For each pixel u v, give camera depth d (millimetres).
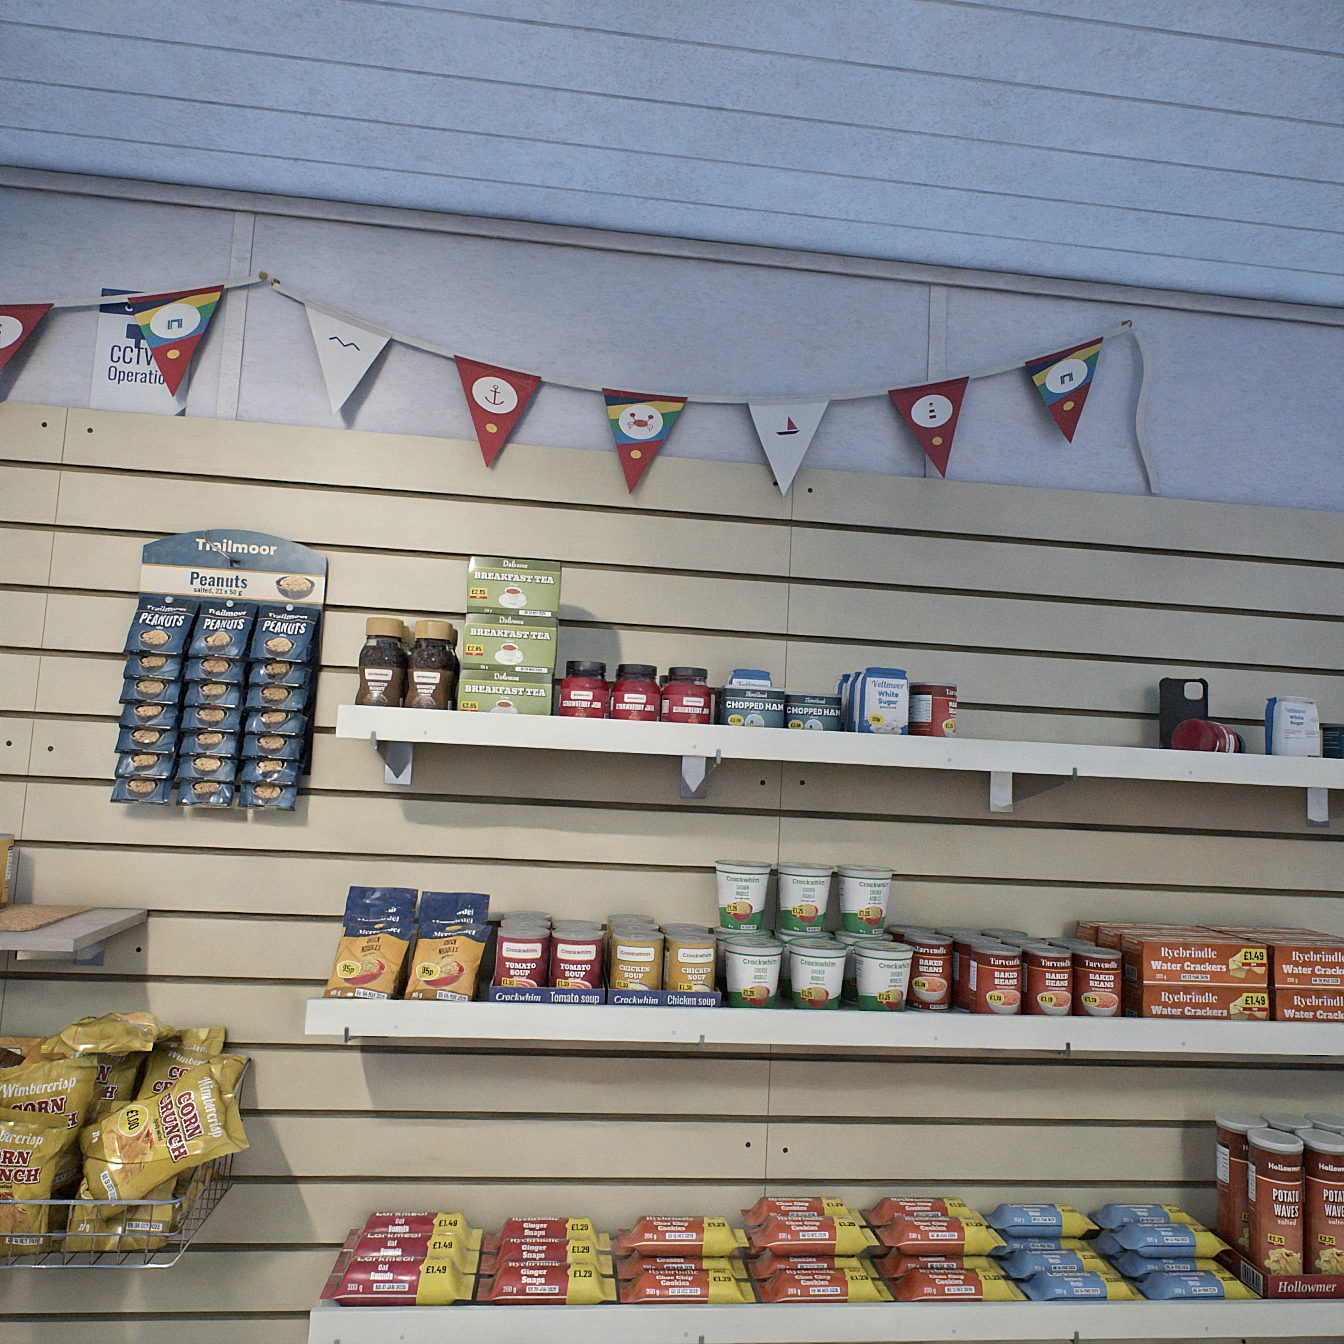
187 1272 1563
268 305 1726
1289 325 1943
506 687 1464
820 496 1787
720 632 1759
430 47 1352
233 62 1401
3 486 1633
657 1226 1499
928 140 1497
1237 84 1345
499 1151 1631
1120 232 1720
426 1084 1627
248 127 1548
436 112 1489
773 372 1817
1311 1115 1699
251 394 1709
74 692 1618
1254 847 1822
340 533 1687
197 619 1640
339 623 1674
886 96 1404
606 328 1789
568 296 1787
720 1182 1678
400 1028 1389
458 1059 1636
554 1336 1377
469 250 1774
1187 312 1921
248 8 1297
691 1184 1666
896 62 1336
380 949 1473
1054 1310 1457
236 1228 1577
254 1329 1567
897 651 1779
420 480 1710
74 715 1627
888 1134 1703
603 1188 1644
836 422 1823
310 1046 1624
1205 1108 1770
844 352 1836
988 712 1788
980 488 1823
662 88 1411
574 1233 1549
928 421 1811
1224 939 1602
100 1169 1319
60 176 1693
